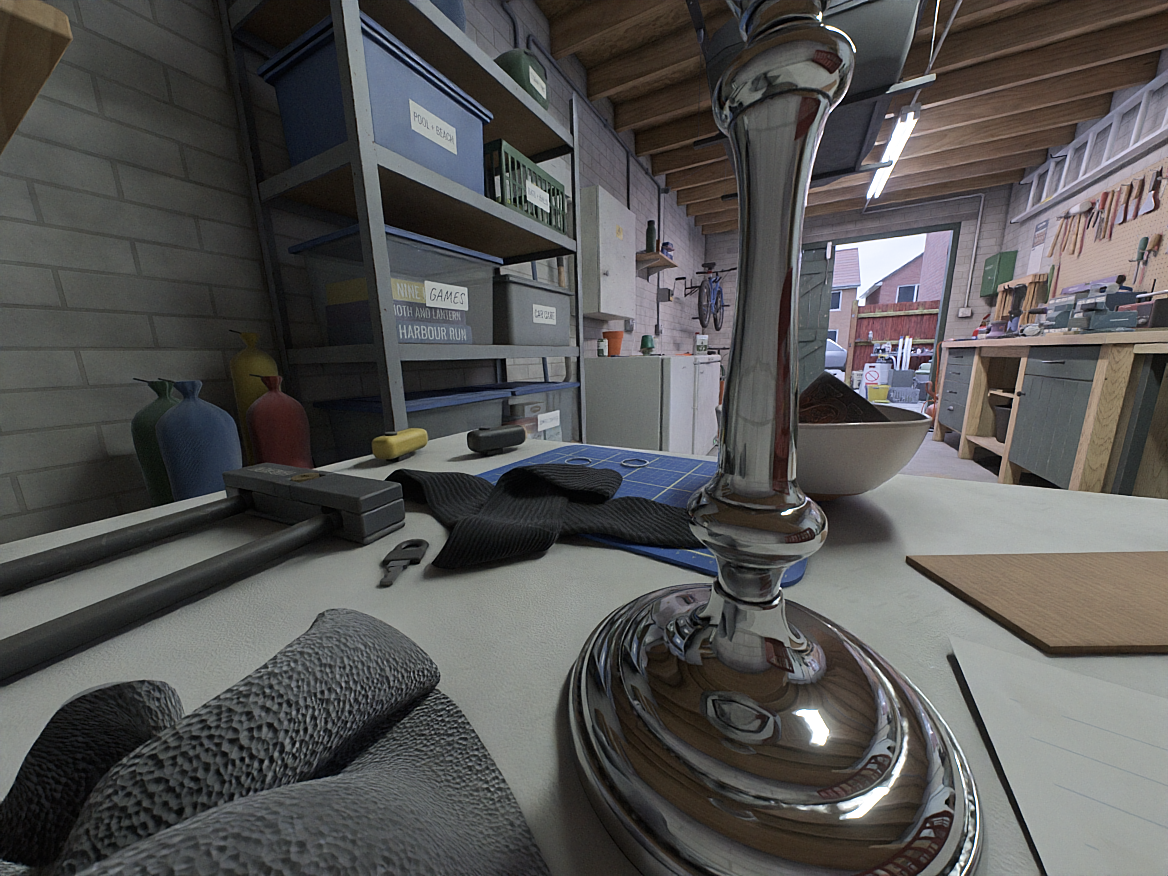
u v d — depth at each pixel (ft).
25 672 0.517
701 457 1.493
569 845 0.319
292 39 3.164
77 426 2.526
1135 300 7.336
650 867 0.293
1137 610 0.562
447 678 0.489
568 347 4.958
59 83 2.374
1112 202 8.317
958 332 14.010
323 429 3.849
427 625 0.588
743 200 0.334
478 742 0.396
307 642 0.329
